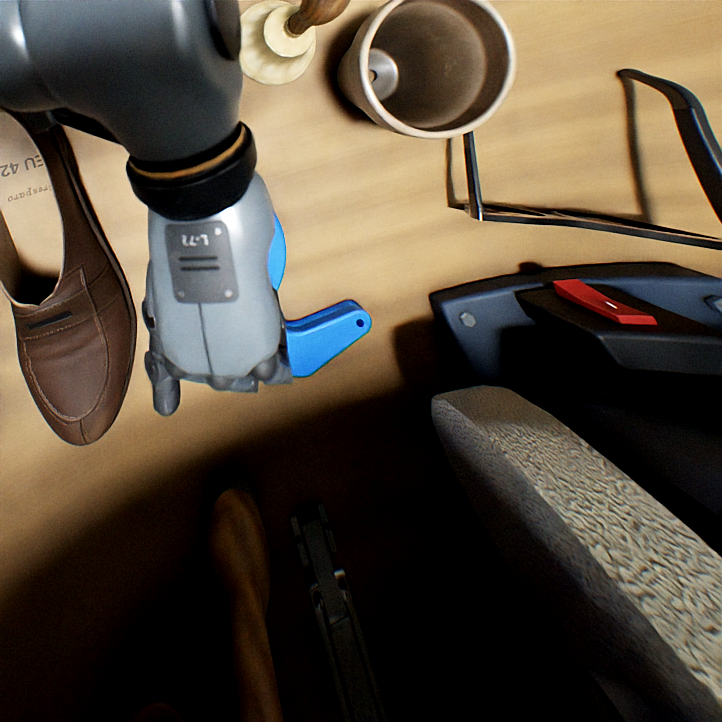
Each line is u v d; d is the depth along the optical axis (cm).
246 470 37.7
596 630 28.4
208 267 19.3
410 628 38.4
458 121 30.8
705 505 28.8
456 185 39.9
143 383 37.1
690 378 36.1
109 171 37.3
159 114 15.3
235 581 33.0
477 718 38.6
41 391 32.9
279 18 33.0
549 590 30.6
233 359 19.7
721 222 37.3
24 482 36.3
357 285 38.9
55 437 36.5
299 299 38.4
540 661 39.0
